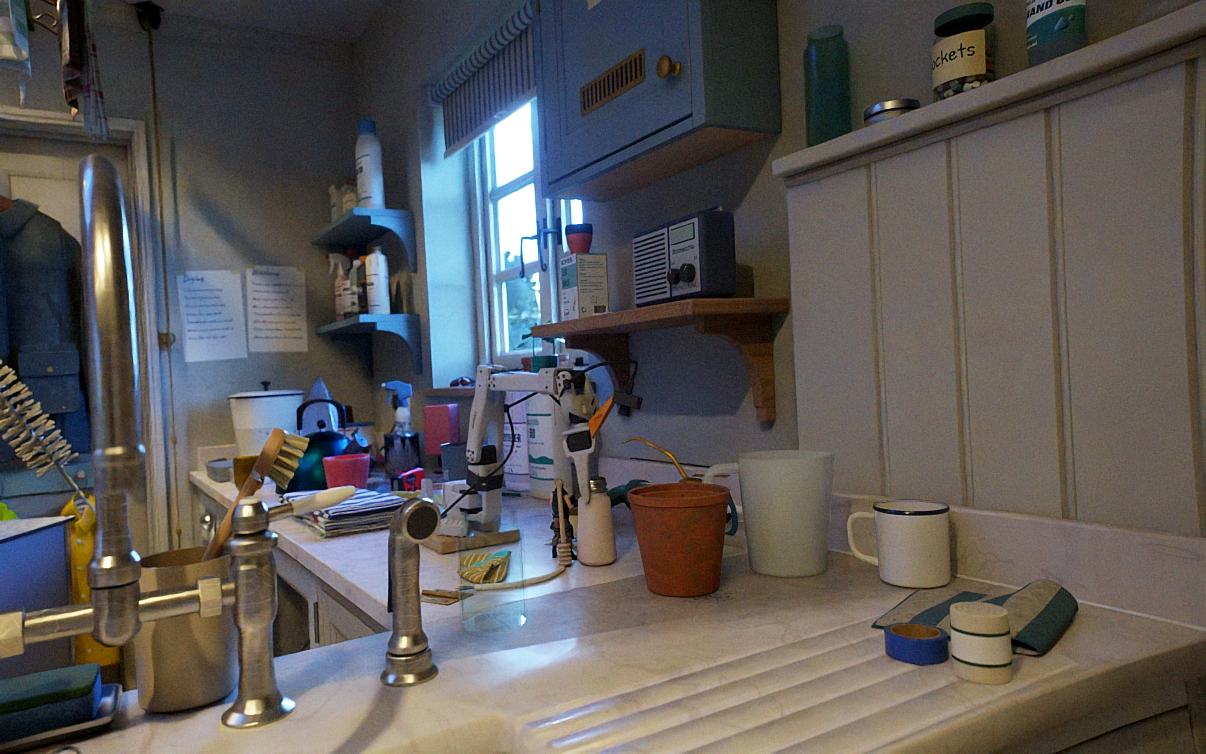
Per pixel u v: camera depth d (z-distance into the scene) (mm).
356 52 3157
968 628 661
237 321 2971
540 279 2321
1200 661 749
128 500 2879
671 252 1277
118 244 436
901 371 1046
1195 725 768
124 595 619
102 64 2780
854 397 1110
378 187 2685
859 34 1149
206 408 2915
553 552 1167
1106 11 888
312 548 1361
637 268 1369
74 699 666
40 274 2694
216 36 2950
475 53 2322
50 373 2611
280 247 3052
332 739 624
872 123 1043
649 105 1314
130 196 2877
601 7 1436
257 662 668
